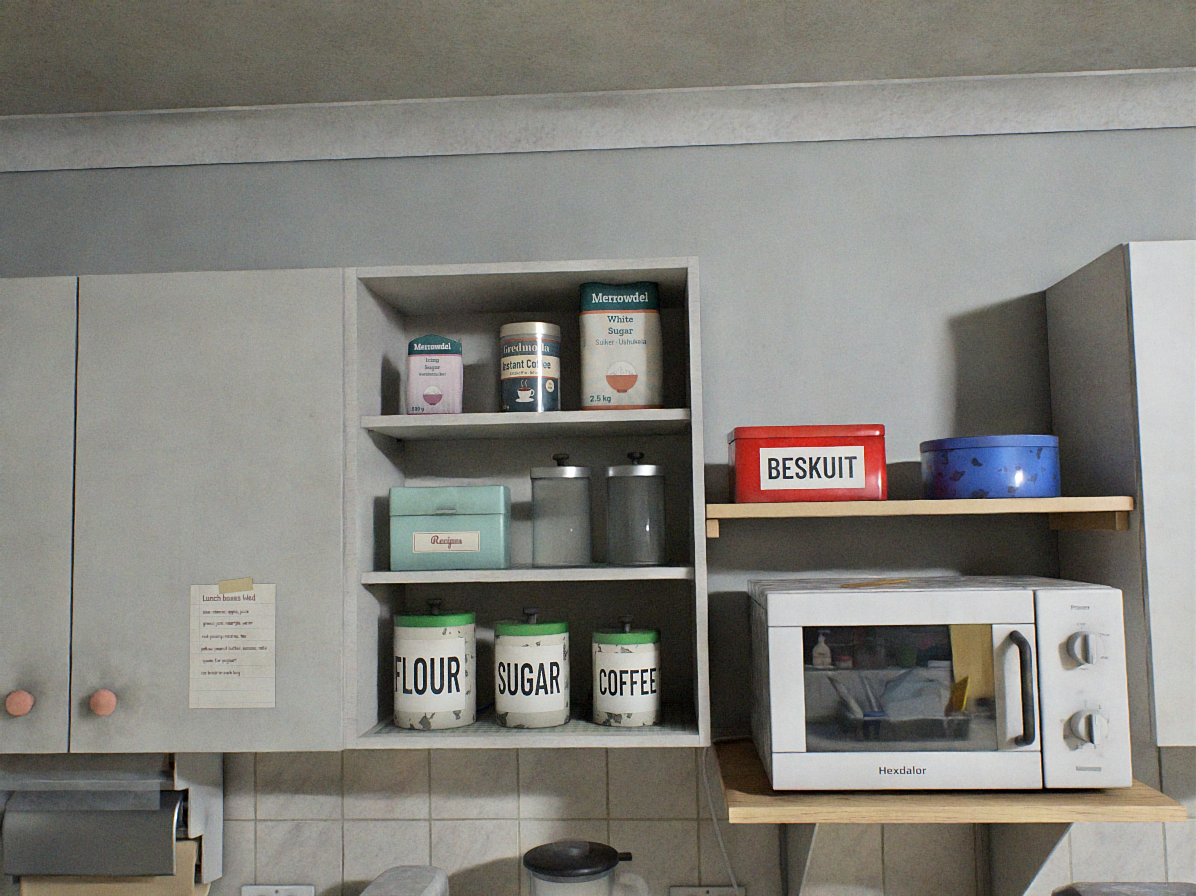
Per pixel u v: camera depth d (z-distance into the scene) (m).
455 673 1.563
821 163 1.833
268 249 1.879
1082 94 1.788
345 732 1.504
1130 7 1.527
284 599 1.506
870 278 1.814
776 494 1.517
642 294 1.606
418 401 1.605
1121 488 1.512
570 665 1.775
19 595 1.528
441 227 1.864
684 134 1.844
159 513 1.525
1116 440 1.525
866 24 1.565
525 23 1.543
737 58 1.672
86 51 1.607
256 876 1.799
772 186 1.835
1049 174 1.809
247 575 1.511
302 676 1.496
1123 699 1.352
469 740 1.493
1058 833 1.416
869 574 1.777
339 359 1.527
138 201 1.900
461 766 1.793
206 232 1.888
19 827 1.688
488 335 1.824
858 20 1.552
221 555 1.516
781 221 1.830
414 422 1.547
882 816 1.330
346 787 1.801
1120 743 1.348
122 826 1.679
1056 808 1.319
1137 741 1.733
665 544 1.781
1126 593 1.503
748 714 1.772
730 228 1.834
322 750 1.487
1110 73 1.745
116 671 1.512
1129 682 1.500
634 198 1.848
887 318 1.807
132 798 1.701
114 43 1.582
